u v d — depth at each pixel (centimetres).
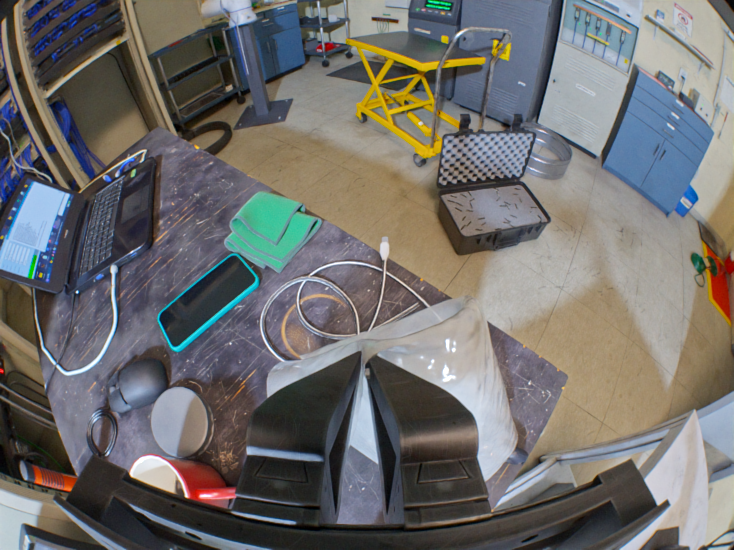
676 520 15.2
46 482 13.6
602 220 144.8
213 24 188.1
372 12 241.1
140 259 45.6
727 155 83.8
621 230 140.4
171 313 38.4
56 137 68.9
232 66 206.1
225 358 35.7
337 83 247.1
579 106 157.2
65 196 49.5
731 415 32.9
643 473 25.7
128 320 39.0
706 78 62.0
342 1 245.7
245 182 53.9
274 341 36.8
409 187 160.1
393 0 208.3
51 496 22.0
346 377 10.1
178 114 196.1
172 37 171.1
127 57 99.3
